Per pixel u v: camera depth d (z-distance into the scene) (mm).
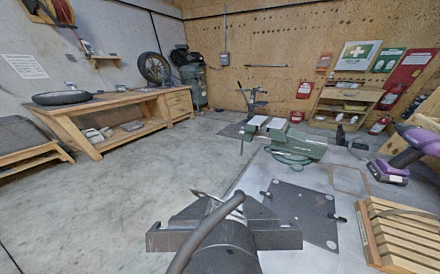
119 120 2526
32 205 1306
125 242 1035
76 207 1287
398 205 375
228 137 2473
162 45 2752
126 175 1649
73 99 1531
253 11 2411
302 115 2832
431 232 322
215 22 2736
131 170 1725
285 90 2961
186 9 2804
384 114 2530
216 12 2633
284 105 3158
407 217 349
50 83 1734
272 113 3389
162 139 2418
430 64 1984
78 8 1733
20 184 1533
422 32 1853
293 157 597
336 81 2526
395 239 304
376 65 2159
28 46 1527
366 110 2404
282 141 576
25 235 1079
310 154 579
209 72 3414
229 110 3857
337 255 323
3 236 1074
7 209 1272
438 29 1792
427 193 474
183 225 155
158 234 144
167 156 1980
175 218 159
